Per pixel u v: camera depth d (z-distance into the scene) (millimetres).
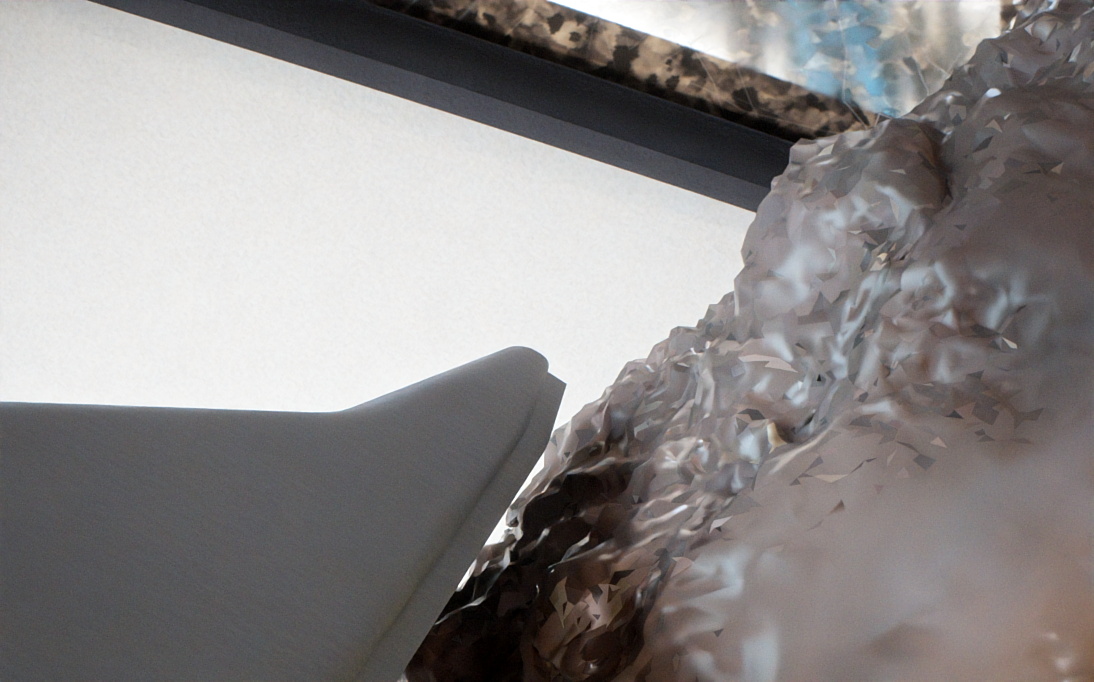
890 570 103
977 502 103
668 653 104
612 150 355
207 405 391
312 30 346
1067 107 109
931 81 358
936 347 106
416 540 87
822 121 364
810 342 110
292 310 376
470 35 357
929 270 107
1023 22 114
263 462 85
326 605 77
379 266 369
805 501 104
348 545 83
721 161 357
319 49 347
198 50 346
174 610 70
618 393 123
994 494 103
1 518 69
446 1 354
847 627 102
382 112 351
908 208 108
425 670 121
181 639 69
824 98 361
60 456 75
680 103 364
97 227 368
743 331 113
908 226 108
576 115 353
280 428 89
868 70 357
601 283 369
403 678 123
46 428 77
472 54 353
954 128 113
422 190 359
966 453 104
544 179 357
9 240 370
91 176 361
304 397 389
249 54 347
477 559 126
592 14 354
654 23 354
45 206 365
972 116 110
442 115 352
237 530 78
